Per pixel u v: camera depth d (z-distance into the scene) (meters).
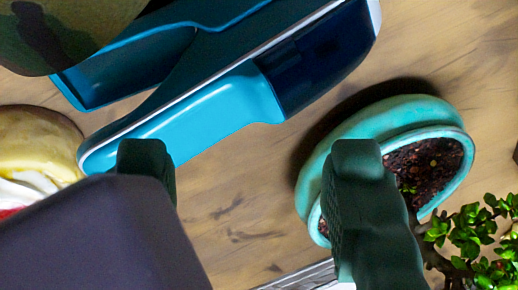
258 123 0.426
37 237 0.082
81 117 0.384
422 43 0.411
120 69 0.357
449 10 0.396
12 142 0.347
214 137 0.313
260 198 0.486
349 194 0.217
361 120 0.413
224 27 0.310
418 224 0.415
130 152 0.223
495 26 0.417
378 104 0.416
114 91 0.358
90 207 0.081
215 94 0.295
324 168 0.231
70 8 0.210
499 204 0.368
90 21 0.216
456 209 0.570
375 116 0.411
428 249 0.404
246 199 0.483
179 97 0.295
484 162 0.528
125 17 0.219
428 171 0.434
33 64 0.230
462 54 0.428
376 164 0.221
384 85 0.431
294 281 0.573
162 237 0.089
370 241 0.201
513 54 0.441
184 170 0.442
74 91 0.353
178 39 0.353
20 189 0.342
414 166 0.424
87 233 0.081
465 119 0.480
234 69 0.295
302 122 0.437
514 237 0.354
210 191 0.465
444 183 0.451
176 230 0.097
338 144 0.228
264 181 0.473
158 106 0.296
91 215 0.081
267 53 0.298
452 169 0.441
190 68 0.305
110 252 0.081
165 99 0.297
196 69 0.304
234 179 0.462
